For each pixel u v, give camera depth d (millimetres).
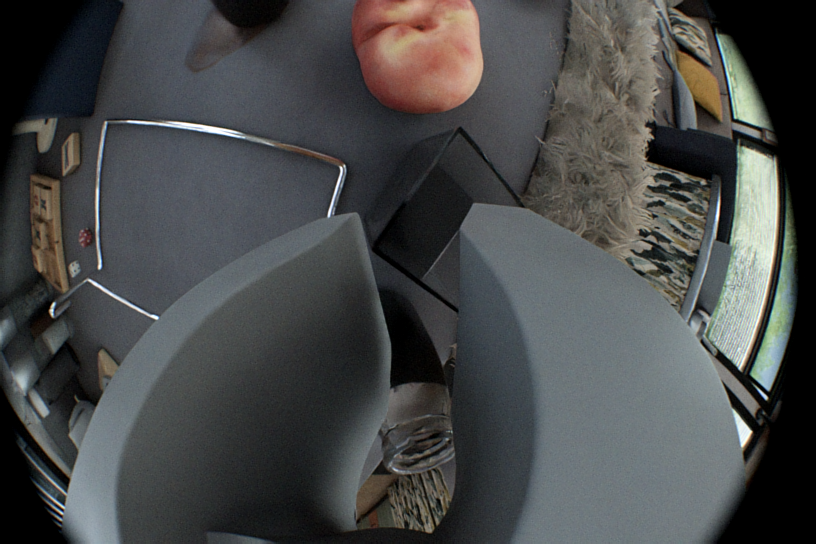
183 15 64
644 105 108
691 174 309
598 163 142
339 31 119
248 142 141
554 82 159
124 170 106
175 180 132
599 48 113
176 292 167
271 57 117
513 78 155
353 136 158
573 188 164
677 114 333
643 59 82
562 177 168
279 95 132
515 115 170
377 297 81
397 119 158
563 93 155
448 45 80
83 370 147
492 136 176
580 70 145
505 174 192
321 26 114
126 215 123
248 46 106
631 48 80
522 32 133
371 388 68
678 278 374
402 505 1648
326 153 159
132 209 124
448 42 80
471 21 77
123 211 120
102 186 98
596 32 103
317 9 106
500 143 179
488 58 145
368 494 2040
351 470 62
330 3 105
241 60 110
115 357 166
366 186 175
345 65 133
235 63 110
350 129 155
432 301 228
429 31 82
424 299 225
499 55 144
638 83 93
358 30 87
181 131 118
